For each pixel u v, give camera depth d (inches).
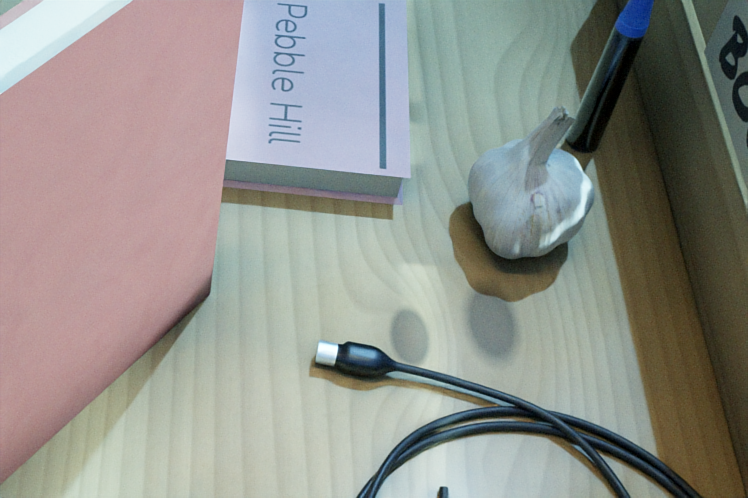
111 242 18.88
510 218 22.71
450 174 25.10
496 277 23.51
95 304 19.65
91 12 15.65
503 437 21.39
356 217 24.36
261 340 22.54
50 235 17.33
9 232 16.45
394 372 22.17
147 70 16.87
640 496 20.74
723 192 22.24
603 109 24.58
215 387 21.91
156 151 18.37
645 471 20.94
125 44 16.08
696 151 23.50
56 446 21.14
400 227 24.23
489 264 23.70
